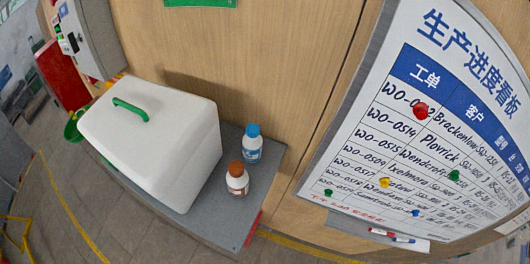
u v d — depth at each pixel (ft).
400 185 1.255
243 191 1.155
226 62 1.136
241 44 0.989
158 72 1.486
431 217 1.381
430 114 0.728
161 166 0.753
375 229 1.912
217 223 1.134
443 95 0.613
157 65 1.412
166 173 0.769
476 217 0.994
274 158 1.463
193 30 1.010
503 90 0.317
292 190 2.215
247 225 1.146
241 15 0.838
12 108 5.117
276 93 1.185
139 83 1.085
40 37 6.115
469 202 0.942
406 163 1.062
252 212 1.201
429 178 1.041
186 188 1.017
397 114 0.847
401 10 0.469
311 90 1.056
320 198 1.980
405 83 0.700
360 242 2.972
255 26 0.867
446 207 1.157
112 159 0.742
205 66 1.230
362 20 0.627
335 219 2.044
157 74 1.515
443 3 0.325
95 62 1.162
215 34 0.988
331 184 1.664
